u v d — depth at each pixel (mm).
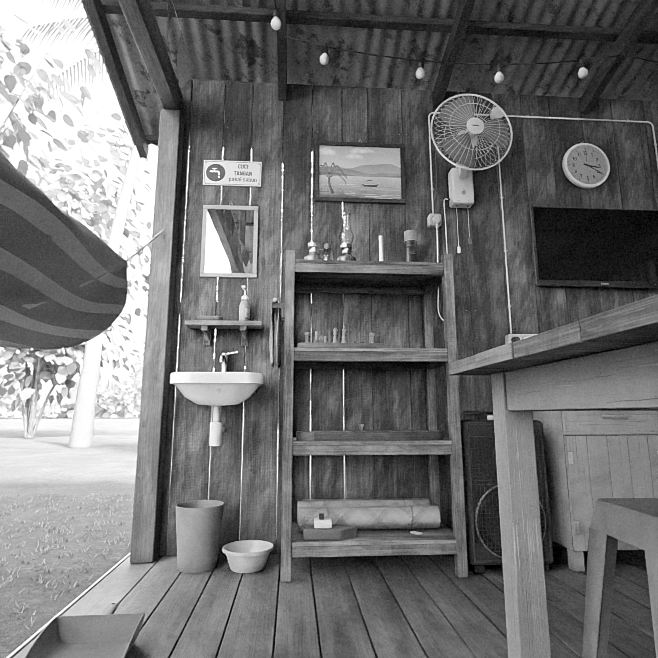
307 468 2313
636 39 2389
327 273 2118
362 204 2578
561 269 2515
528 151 2706
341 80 2718
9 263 1020
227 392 2070
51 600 1677
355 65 2645
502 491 1007
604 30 2450
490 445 2038
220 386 2059
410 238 2420
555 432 2133
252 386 2104
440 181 2635
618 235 2573
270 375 2381
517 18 2431
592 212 2587
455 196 2539
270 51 2563
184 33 2456
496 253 2582
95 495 3864
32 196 956
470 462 2008
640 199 2703
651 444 2075
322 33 2472
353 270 2113
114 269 1744
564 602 1658
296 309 2449
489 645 1350
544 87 2776
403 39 2521
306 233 2526
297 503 2208
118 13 2319
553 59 2639
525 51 2589
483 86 2772
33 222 1018
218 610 1593
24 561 2124
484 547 1952
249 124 2615
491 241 2593
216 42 2500
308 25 2438
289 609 1601
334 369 2408
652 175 2736
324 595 1724
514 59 2626
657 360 591
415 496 2326
